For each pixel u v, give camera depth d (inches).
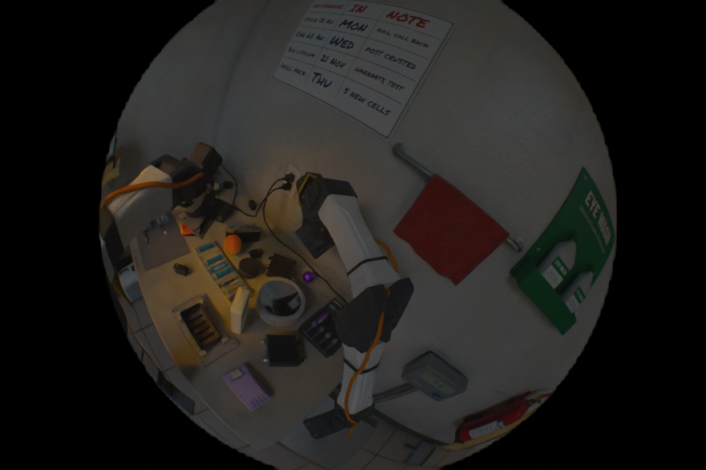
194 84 28.67
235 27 25.43
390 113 21.45
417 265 24.59
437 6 14.28
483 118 16.92
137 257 16.94
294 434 26.86
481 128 17.33
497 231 16.95
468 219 18.25
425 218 20.47
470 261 18.98
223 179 37.71
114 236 4.31
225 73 33.06
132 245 17.22
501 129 16.29
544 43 8.55
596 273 11.66
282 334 22.23
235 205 34.34
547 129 13.51
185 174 9.81
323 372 20.63
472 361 23.33
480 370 22.87
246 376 15.30
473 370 23.48
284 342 20.23
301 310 23.69
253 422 12.11
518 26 9.91
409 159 19.97
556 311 13.64
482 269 20.59
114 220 4.29
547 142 13.92
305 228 21.96
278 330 22.38
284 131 30.11
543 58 10.31
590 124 9.22
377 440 33.08
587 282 11.50
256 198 37.83
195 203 12.33
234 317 17.04
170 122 29.43
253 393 14.20
